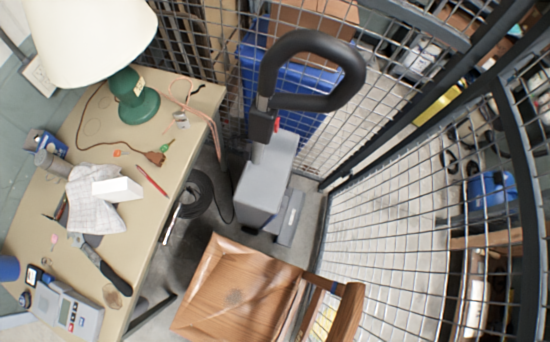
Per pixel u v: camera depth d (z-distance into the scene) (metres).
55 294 0.372
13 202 0.468
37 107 0.490
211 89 0.671
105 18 0.288
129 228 0.500
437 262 1.174
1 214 0.427
